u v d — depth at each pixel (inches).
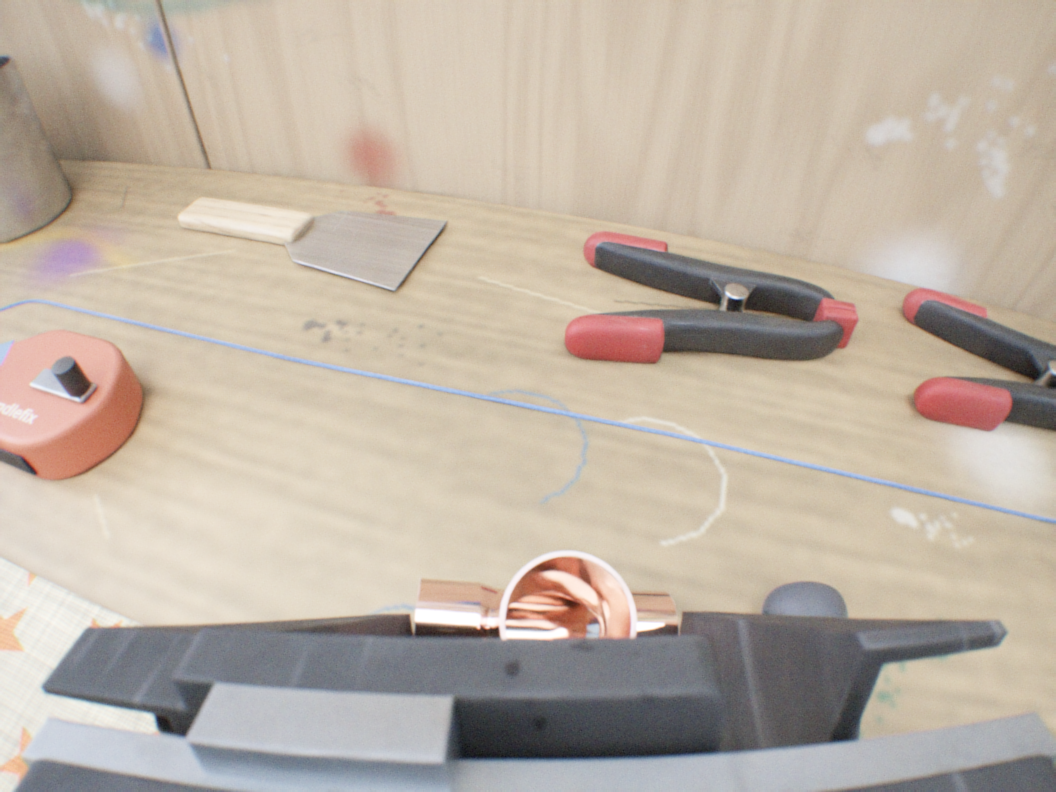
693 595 9.20
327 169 17.70
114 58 16.34
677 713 2.07
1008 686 7.99
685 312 12.31
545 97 14.47
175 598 8.93
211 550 9.52
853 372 12.48
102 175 18.32
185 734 2.22
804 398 11.95
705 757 1.99
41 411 9.89
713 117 13.70
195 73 16.21
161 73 16.44
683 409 11.71
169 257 14.97
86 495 10.12
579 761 2.00
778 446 11.14
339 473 10.61
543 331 13.12
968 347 12.86
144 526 9.76
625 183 15.60
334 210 16.35
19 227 15.61
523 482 10.56
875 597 9.11
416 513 10.11
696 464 10.85
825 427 11.46
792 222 15.03
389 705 2.01
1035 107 11.01
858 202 14.09
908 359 12.79
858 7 10.97
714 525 10.02
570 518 10.10
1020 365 12.33
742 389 12.09
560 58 13.66
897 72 11.64
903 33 11.02
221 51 15.51
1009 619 8.73
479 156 16.15
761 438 11.26
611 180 15.65
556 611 6.78
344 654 2.22
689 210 15.65
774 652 3.42
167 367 12.29
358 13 13.95
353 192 16.99
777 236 15.44
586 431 11.32
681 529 9.97
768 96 12.95
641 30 12.70
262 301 13.73
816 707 2.79
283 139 17.27
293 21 14.44
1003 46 10.42
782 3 11.41
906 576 9.34
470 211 16.30
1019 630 8.59
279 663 2.17
